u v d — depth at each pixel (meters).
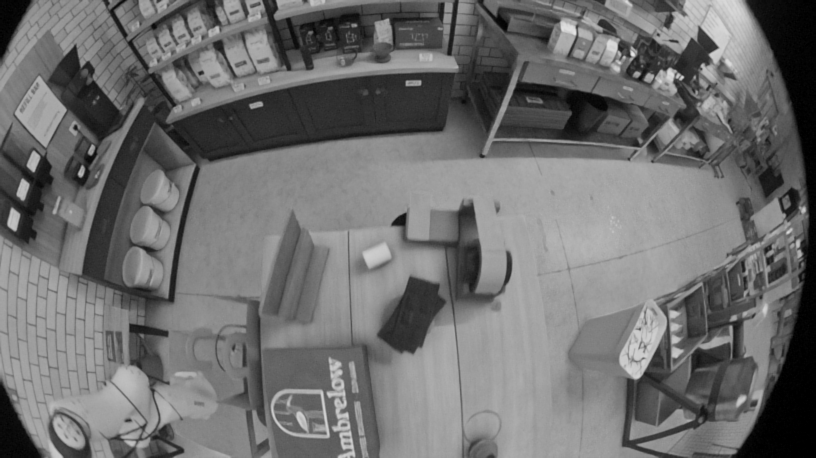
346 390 0.394
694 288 0.766
